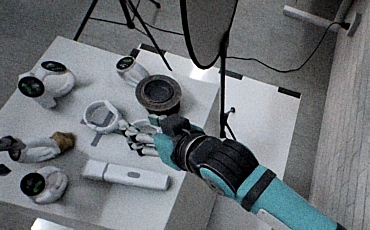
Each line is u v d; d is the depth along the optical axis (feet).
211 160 1.115
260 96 5.588
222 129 4.570
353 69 4.388
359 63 4.147
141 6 5.848
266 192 1.098
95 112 1.965
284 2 6.762
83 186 1.768
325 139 4.939
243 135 5.185
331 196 3.706
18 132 1.812
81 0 5.603
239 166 1.127
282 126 5.427
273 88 5.726
